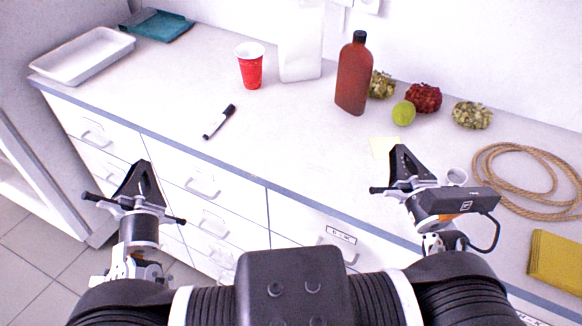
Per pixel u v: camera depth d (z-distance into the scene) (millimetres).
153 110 969
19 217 1811
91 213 1552
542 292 647
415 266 349
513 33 856
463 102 954
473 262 339
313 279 295
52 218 1584
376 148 882
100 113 986
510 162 856
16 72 1092
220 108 978
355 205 769
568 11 779
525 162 857
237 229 1095
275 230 982
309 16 942
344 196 785
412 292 312
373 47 1049
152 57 1141
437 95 962
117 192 572
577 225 741
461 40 922
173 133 911
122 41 1183
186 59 1135
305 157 860
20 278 1599
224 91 1028
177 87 1038
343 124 940
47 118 1229
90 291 326
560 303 634
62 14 1150
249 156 861
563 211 753
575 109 901
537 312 693
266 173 826
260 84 1035
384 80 1012
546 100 920
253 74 990
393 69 1065
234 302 309
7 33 1034
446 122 949
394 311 303
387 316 300
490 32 878
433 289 327
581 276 646
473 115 930
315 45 989
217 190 989
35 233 1751
